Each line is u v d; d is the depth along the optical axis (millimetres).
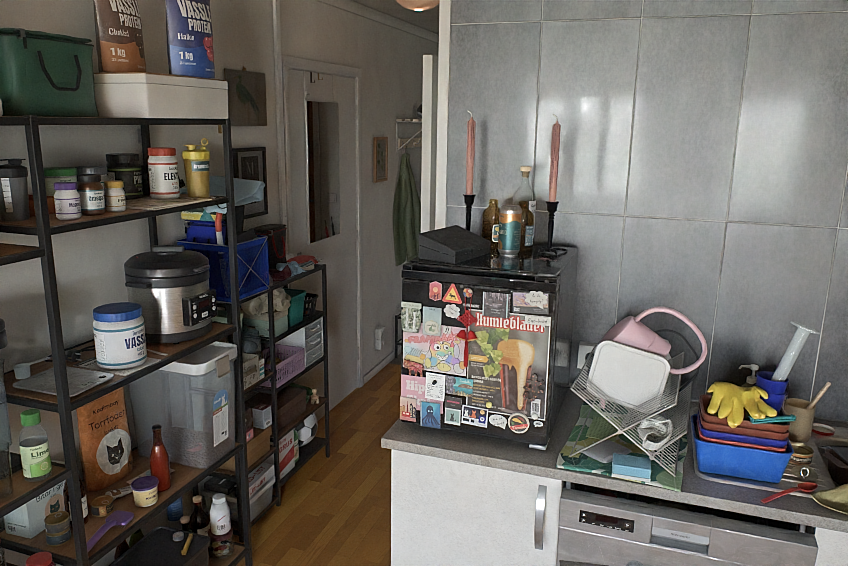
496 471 1877
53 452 2250
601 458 1808
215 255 2658
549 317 1784
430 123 2621
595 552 1771
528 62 2186
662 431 1806
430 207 2702
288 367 3177
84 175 1883
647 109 2097
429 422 1964
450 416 1943
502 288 1813
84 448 2242
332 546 2914
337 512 3166
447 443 1925
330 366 4194
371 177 4520
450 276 1852
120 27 2036
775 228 2050
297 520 3099
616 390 1897
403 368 1963
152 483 2205
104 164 2343
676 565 1703
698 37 2008
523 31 2170
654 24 2039
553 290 1764
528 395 1851
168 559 2379
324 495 3307
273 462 3207
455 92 2286
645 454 1871
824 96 1934
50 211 1921
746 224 2074
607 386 1905
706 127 2053
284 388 3414
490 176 2308
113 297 2439
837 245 2004
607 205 2199
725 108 2025
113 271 2428
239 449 2604
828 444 1994
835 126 1941
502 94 2235
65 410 1793
